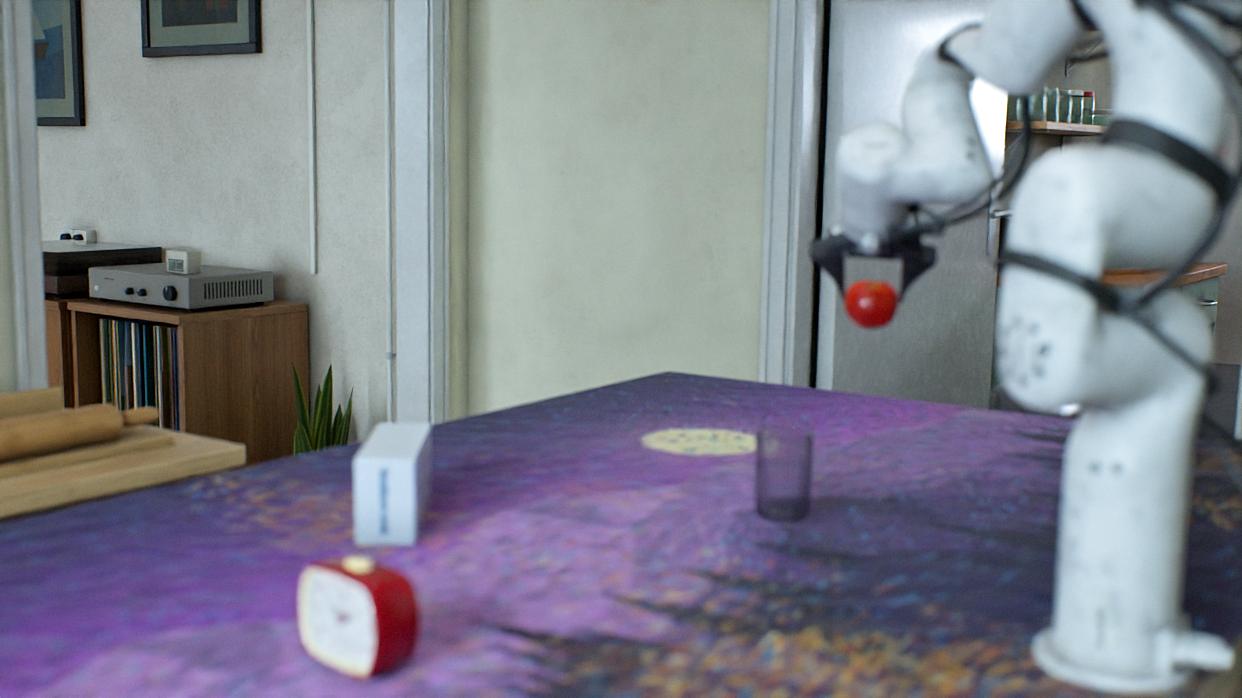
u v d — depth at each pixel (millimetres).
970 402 3628
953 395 3535
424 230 3293
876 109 3042
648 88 3060
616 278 3167
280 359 3700
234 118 3869
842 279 1631
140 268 3697
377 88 3538
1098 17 1063
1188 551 1482
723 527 1545
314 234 3718
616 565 1397
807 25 2829
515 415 2175
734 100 2938
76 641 1159
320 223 3714
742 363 2997
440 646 1161
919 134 1405
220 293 3548
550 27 3198
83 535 1471
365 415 3694
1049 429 2136
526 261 3315
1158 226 1026
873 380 3165
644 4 3042
